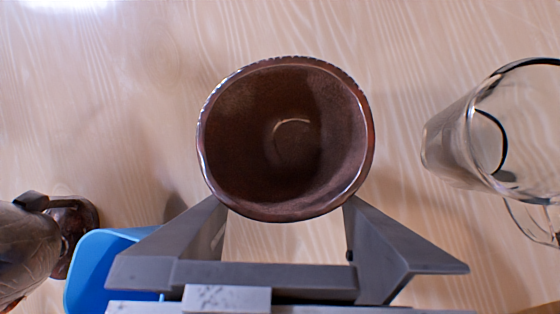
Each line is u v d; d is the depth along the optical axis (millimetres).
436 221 277
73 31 324
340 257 285
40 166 322
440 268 98
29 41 329
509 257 269
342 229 286
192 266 91
